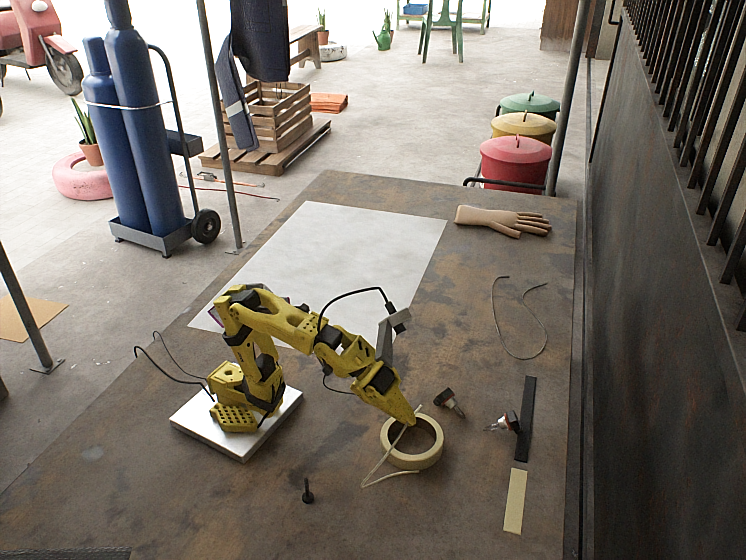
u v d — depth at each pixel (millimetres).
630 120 2170
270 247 1428
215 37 7853
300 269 1341
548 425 936
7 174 3875
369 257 1384
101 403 984
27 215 3359
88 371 2215
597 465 1621
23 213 3381
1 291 2679
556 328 1150
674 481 921
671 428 986
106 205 3465
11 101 5328
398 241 1449
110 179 2841
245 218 3289
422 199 1655
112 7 2353
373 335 1134
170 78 2594
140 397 995
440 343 1113
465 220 1509
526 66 6312
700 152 1098
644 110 1876
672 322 1096
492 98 5284
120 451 897
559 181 3700
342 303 1225
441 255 1391
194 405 954
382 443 877
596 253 2526
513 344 1109
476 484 842
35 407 2057
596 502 1542
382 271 1331
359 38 7736
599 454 1620
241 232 3148
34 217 3337
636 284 1510
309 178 3764
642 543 1041
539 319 1175
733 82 1216
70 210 3411
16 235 3155
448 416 954
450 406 950
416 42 7441
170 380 1030
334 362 742
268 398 862
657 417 1086
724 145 970
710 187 1013
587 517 1545
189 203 3459
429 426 915
